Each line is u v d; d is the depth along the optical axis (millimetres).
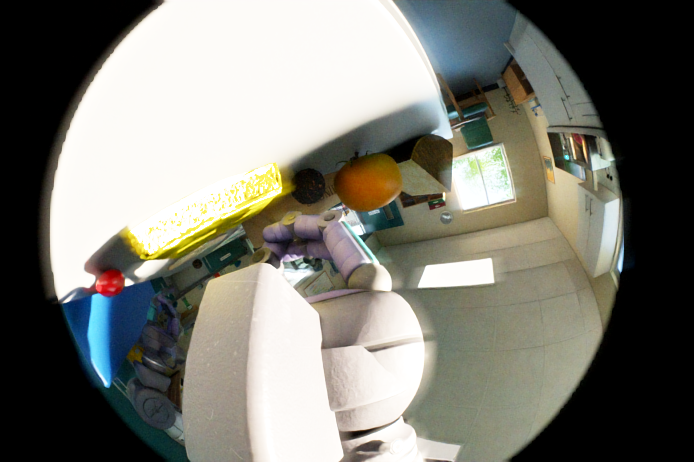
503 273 1599
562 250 946
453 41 523
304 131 65
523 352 643
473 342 1152
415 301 2206
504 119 1558
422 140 227
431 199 2972
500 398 459
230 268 2048
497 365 757
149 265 97
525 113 1194
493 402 476
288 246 92
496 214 2403
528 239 1658
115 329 64
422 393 979
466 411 572
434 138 238
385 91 53
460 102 1935
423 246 3497
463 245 2710
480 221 2685
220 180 64
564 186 837
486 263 1931
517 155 1687
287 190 171
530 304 958
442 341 1398
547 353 399
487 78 1147
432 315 1813
